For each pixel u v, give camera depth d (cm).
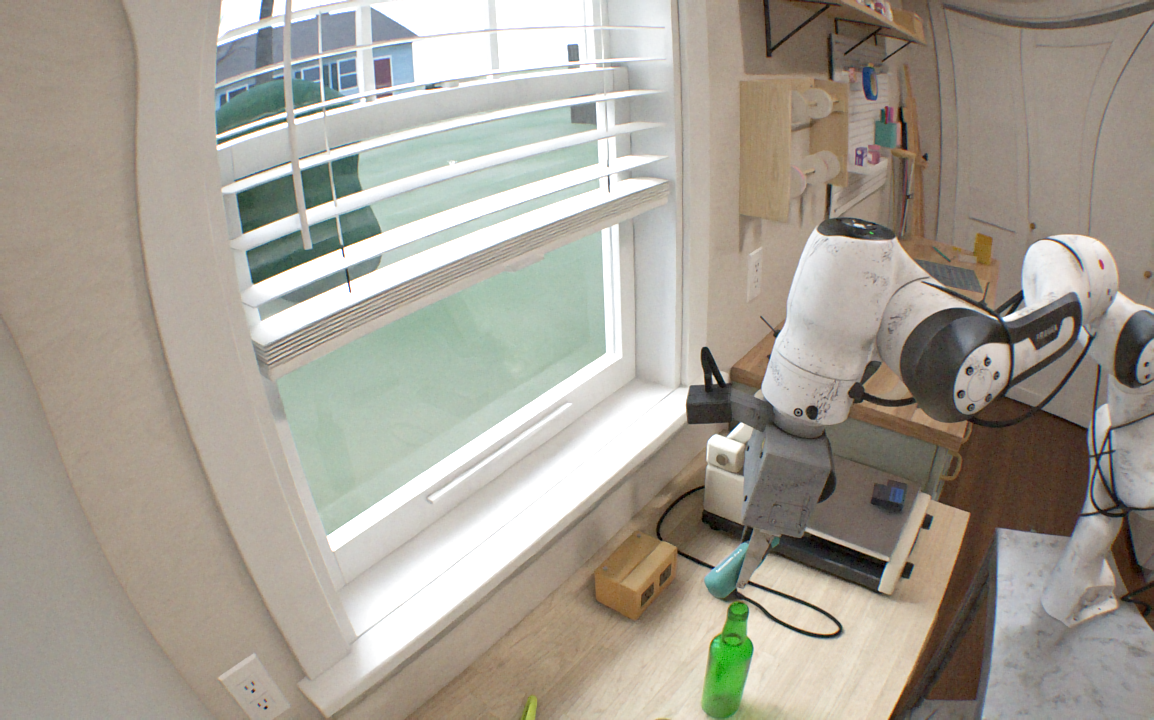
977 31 211.5
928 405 48.8
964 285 186.2
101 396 42.3
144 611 48.4
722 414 60.8
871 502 109.5
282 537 61.7
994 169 247.8
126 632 27.6
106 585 31.1
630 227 115.2
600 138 88.9
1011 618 88.0
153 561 49.7
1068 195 218.5
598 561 116.7
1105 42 177.7
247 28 45.1
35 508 18.1
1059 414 267.9
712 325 132.6
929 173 270.8
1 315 31.4
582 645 99.8
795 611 102.4
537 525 94.3
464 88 77.1
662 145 105.3
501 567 87.0
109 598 28.7
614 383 125.0
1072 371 60.1
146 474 48.2
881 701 82.6
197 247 46.7
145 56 33.6
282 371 60.1
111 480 44.4
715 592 67.3
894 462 129.1
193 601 54.5
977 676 152.3
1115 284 51.0
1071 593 79.9
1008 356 46.0
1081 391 252.7
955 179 262.4
